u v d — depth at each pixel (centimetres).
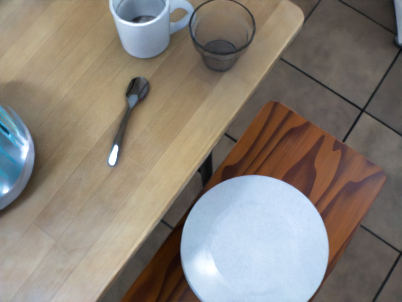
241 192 90.7
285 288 85.4
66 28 76.1
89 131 70.5
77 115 71.3
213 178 97.5
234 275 86.6
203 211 89.2
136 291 90.4
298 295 84.3
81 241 65.4
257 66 74.0
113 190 67.7
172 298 90.0
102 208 66.9
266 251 87.9
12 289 63.2
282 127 101.0
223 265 87.1
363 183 97.1
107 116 71.3
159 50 73.4
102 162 69.0
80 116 71.3
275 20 76.6
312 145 99.7
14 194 64.2
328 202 95.9
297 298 84.1
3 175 59.7
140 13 75.2
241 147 99.6
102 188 67.8
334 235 93.8
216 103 72.0
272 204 90.4
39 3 77.7
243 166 98.3
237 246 88.2
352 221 94.6
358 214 95.1
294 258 87.5
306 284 85.0
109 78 73.3
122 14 72.5
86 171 68.6
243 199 90.6
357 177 97.5
